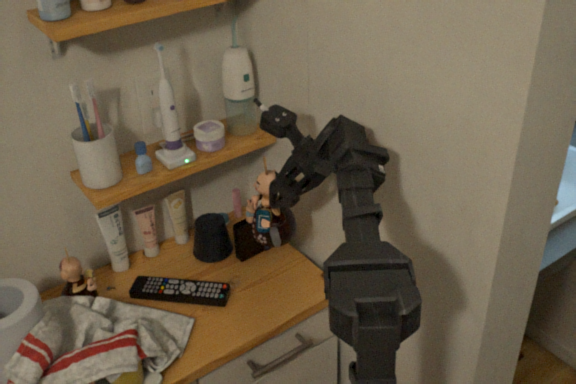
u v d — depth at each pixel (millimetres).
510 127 782
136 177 1143
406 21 863
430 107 884
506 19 731
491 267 898
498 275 911
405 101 922
